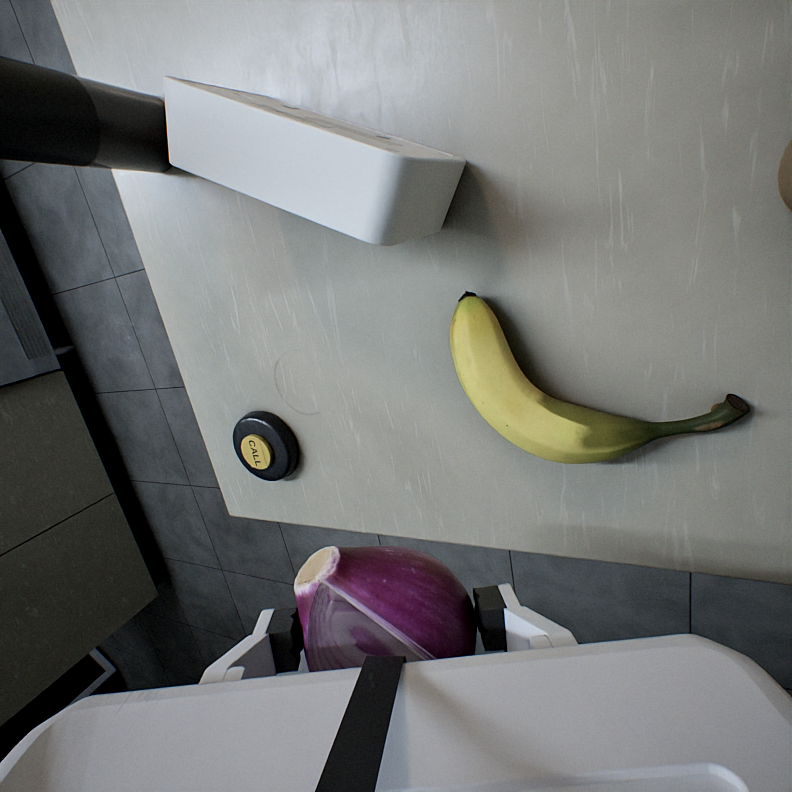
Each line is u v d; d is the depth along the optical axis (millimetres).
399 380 318
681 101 202
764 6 182
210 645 2168
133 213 374
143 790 106
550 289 254
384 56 249
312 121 214
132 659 2667
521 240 251
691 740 102
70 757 117
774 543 249
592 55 210
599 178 225
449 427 314
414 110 252
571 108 220
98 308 1623
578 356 260
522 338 270
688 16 192
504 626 167
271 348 360
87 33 330
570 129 223
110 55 328
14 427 1559
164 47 307
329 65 263
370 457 355
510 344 275
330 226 210
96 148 284
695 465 253
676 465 257
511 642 165
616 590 1114
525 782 98
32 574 1592
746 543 256
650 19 198
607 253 235
